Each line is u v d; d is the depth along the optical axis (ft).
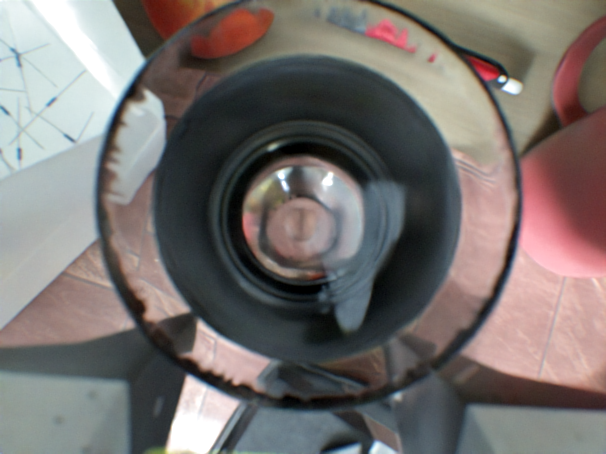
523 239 0.765
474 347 0.779
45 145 0.779
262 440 0.364
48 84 0.789
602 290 0.795
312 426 0.366
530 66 0.832
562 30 0.841
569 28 0.842
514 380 0.287
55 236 0.577
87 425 0.194
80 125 0.783
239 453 0.362
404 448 0.333
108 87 0.745
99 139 0.445
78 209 0.566
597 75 0.835
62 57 0.790
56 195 0.473
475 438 0.223
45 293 0.763
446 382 0.272
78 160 0.446
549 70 0.833
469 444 0.229
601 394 0.271
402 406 0.348
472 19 0.836
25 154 0.777
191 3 0.631
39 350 0.266
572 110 0.759
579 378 0.780
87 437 0.187
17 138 0.779
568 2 0.846
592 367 0.782
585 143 0.591
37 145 0.779
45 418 0.195
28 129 0.781
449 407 0.257
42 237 0.541
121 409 0.219
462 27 0.834
